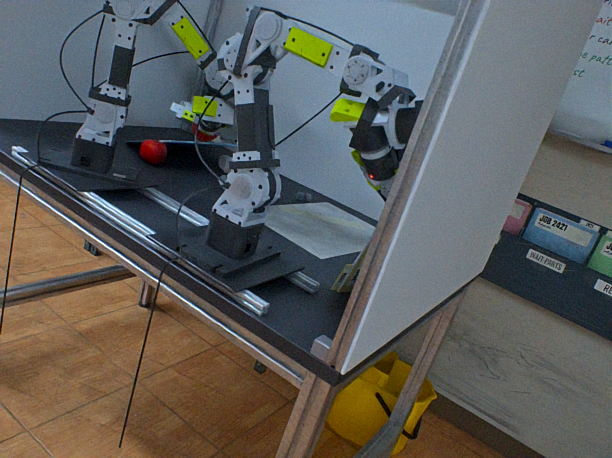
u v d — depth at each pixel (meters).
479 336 2.095
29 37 1.455
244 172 0.967
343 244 1.387
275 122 1.873
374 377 1.832
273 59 0.959
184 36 1.145
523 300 1.990
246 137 0.948
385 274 0.768
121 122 1.192
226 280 0.931
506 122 0.986
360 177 1.723
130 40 1.131
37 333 1.910
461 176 0.884
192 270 0.975
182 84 1.990
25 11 1.416
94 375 1.801
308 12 1.753
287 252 1.215
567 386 1.942
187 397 1.845
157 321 2.222
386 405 1.788
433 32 1.544
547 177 1.897
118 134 1.712
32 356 1.791
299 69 1.796
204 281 0.960
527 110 1.096
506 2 0.692
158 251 1.015
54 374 1.745
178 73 1.951
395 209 0.745
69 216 1.169
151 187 1.277
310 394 0.872
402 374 2.017
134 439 1.597
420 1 1.553
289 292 1.025
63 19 1.511
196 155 1.769
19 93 1.500
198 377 1.965
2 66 1.429
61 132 1.539
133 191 1.273
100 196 1.180
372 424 1.846
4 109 1.484
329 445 1.841
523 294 1.925
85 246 2.600
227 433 1.743
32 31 1.454
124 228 1.063
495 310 2.050
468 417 2.148
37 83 1.530
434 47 1.548
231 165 0.970
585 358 1.899
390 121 0.818
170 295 1.011
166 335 2.149
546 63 1.055
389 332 0.939
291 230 1.363
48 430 1.527
